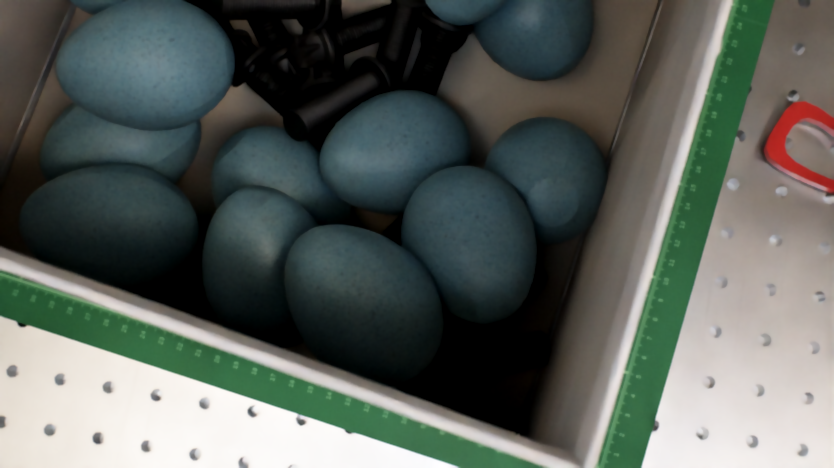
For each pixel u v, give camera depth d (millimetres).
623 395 583
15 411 588
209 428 585
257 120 601
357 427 582
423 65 574
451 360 559
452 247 485
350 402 584
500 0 526
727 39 610
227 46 520
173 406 587
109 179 512
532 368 580
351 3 610
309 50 564
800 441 580
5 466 584
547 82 602
